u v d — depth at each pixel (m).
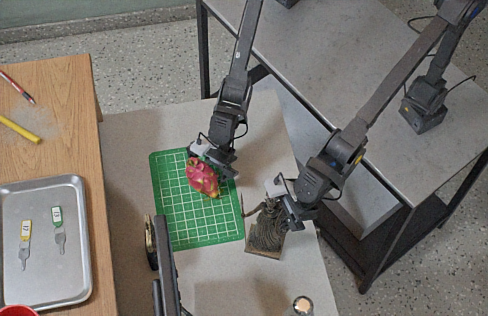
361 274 2.266
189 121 1.830
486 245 2.485
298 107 2.477
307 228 1.675
